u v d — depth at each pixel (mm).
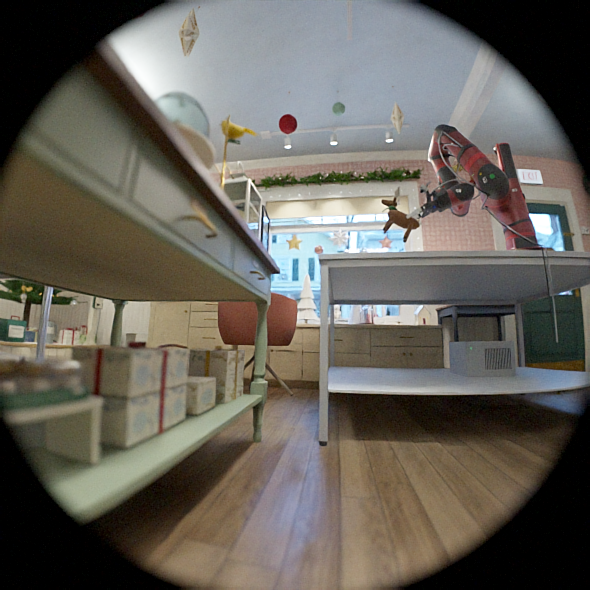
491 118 2495
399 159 3197
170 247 557
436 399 2036
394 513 615
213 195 616
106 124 331
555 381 1179
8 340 1964
